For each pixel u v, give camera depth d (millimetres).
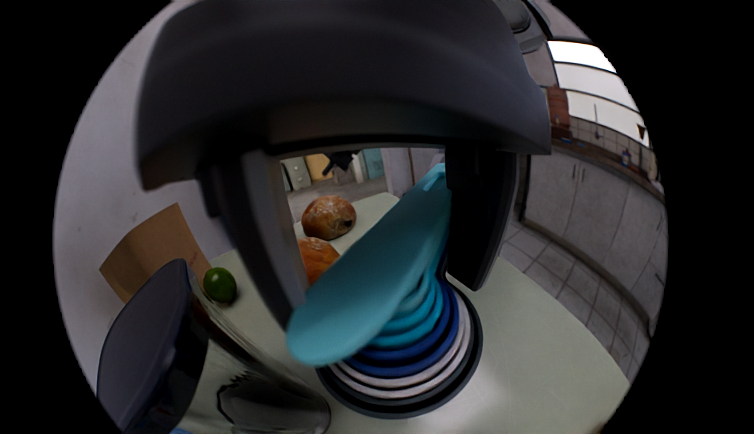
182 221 203
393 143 52
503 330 108
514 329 104
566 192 696
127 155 127
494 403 63
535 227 1154
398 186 1704
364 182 3410
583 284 542
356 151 592
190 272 56
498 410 57
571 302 528
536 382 57
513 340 97
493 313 125
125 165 128
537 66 454
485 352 100
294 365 128
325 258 183
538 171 896
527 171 1045
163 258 130
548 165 777
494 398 67
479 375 87
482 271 61
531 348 82
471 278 67
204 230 505
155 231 124
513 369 77
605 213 369
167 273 53
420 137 51
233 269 291
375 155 3287
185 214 404
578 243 676
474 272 64
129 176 150
